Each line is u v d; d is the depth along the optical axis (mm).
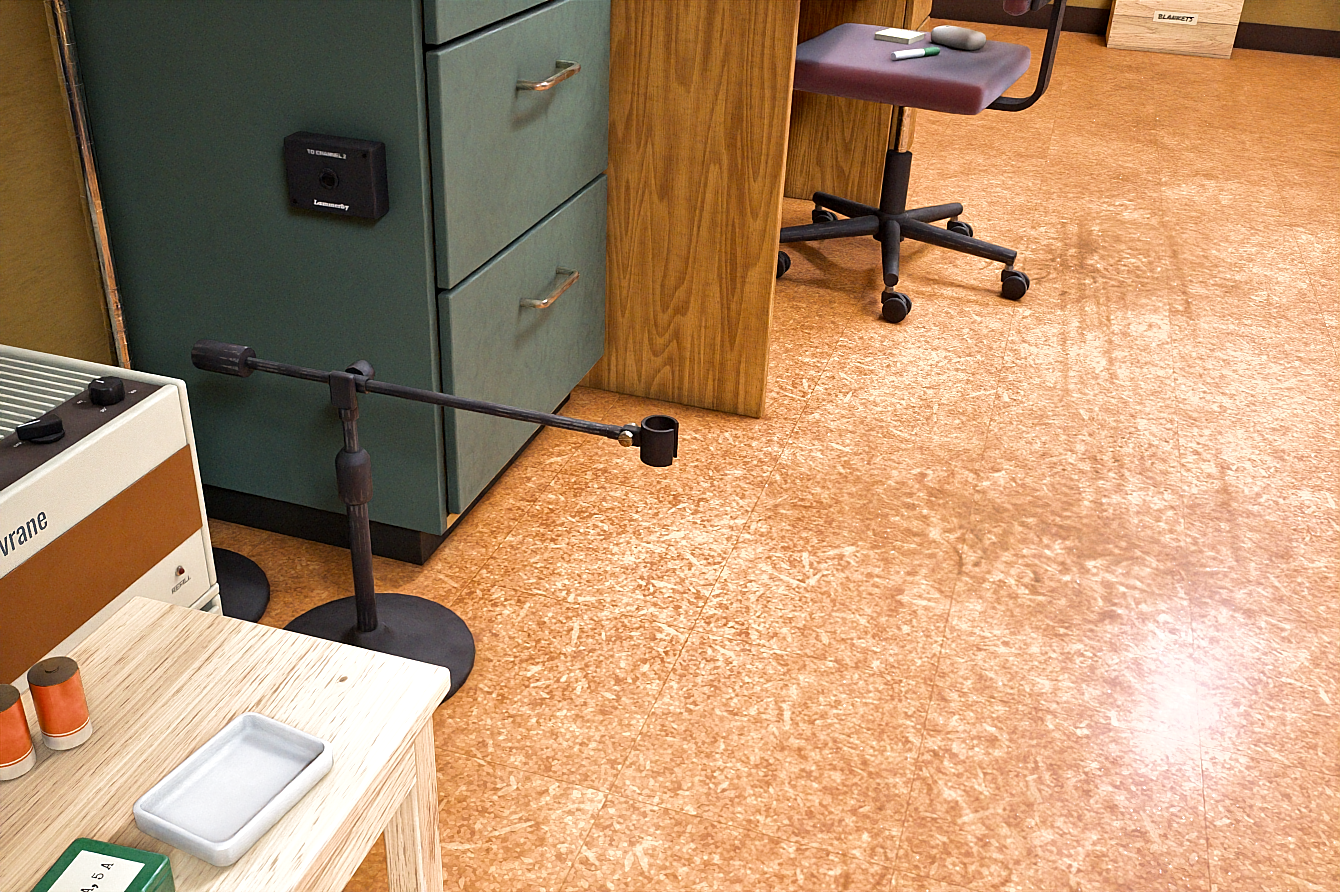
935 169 3450
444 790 1348
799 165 3131
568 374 1948
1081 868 1290
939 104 2332
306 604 1623
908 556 1778
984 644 1609
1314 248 3006
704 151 1941
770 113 1883
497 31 1490
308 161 1411
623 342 2137
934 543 1811
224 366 1382
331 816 680
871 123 3030
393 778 754
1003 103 2470
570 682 1511
